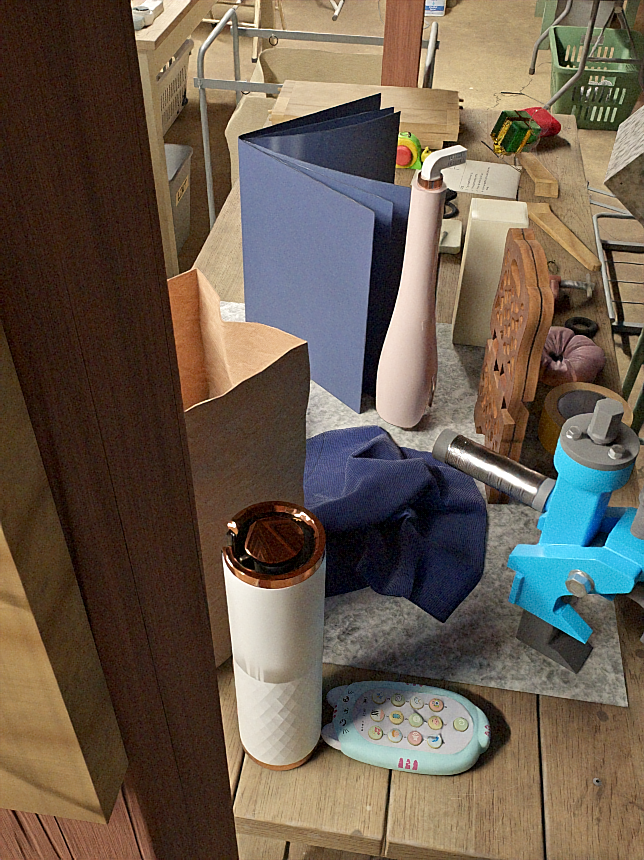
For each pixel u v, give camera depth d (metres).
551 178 1.695
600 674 0.871
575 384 1.143
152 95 2.444
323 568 0.632
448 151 0.917
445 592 0.939
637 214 2.533
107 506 0.223
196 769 0.375
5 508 0.170
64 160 0.174
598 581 0.748
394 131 1.208
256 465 0.725
